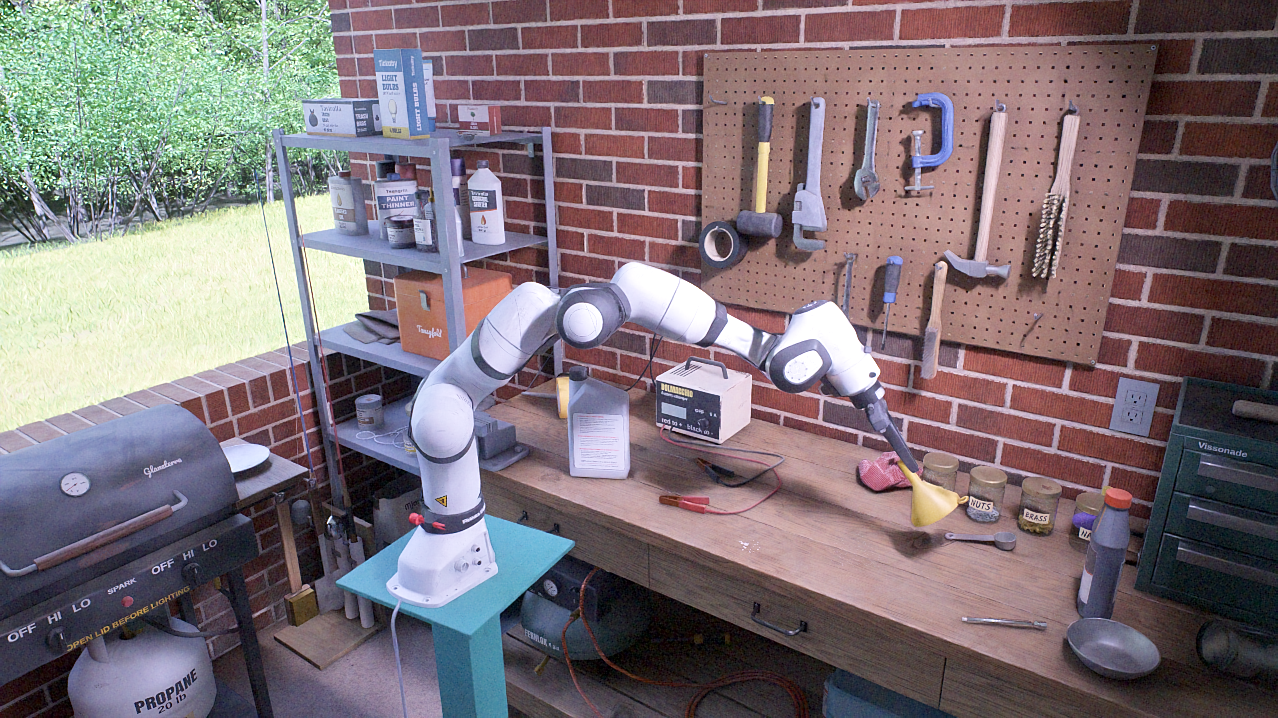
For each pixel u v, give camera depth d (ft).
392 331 8.572
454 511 5.094
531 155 7.864
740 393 6.798
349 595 9.020
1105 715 4.067
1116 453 5.585
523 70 7.628
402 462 8.268
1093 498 5.209
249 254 36.830
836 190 6.129
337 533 8.326
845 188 6.084
